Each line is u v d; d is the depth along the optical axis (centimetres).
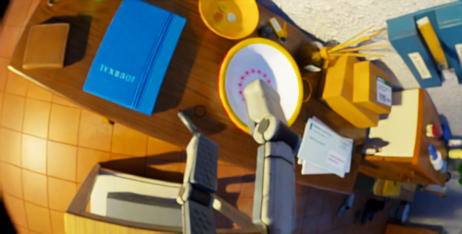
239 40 54.8
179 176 126.6
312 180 63.4
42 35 31.5
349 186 72.1
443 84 57.8
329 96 61.1
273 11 63.0
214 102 51.0
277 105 10.8
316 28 63.7
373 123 65.7
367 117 63.9
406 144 65.0
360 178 160.6
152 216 93.6
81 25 37.5
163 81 46.0
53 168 91.1
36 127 87.5
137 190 100.7
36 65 31.2
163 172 122.3
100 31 39.7
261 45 52.5
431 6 34.6
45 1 32.3
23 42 30.1
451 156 87.4
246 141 54.1
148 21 43.0
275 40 59.9
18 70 29.7
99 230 40.5
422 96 63.2
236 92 53.0
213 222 10.4
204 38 50.7
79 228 38.0
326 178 66.3
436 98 67.9
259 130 9.0
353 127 73.9
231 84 51.6
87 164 102.0
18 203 73.7
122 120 41.6
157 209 95.1
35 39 30.6
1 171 69.6
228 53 47.9
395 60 61.2
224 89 47.1
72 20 36.4
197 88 49.4
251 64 55.2
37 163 85.8
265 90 11.3
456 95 58.2
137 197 100.3
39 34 31.1
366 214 205.9
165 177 122.6
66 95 36.0
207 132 49.9
